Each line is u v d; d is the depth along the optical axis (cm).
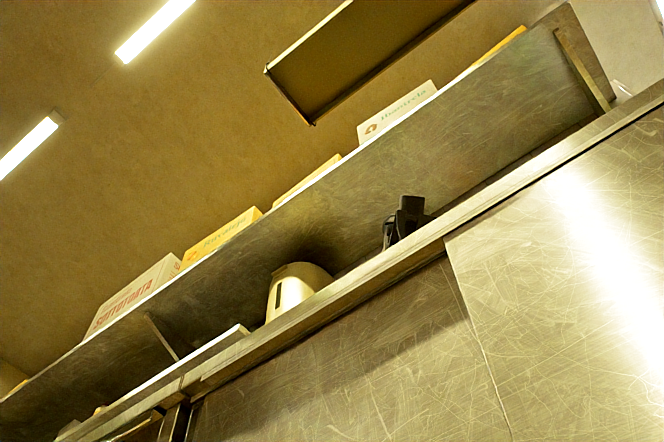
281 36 291.2
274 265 237.1
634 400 48.2
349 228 227.4
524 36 186.4
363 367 78.9
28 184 336.4
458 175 214.8
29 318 395.4
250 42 292.6
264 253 233.5
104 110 311.6
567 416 51.1
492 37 293.5
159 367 269.9
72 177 334.3
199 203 345.9
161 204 345.8
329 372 83.0
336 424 74.3
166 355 265.5
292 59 265.6
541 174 77.8
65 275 374.9
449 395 65.5
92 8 282.0
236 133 320.6
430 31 254.3
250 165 332.1
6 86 303.2
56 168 330.9
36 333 403.5
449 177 215.2
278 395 87.2
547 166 78.2
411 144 207.3
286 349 94.9
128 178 335.4
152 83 303.7
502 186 81.7
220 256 234.0
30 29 287.0
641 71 305.1
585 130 78.3
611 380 50.8
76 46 292.1
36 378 272.6
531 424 52.9
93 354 264.3
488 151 209.5
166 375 214.3
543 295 62.9
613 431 47.6
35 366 422.1
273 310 202.1
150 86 304.6
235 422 89.6
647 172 65.8
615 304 56.1
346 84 272.8
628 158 69.4
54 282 378.0
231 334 203.0
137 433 107.2
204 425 94.9
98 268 372.1
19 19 284.2
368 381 76.2
